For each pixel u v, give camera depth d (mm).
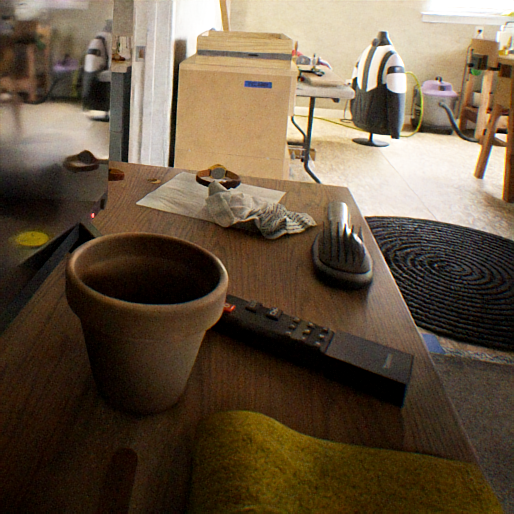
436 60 5070
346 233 580
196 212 722
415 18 5063
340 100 5395
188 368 355
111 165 927
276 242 636
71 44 467
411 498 281
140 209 731
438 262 2289
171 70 1947
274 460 295
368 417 358
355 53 5278
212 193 717
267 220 683
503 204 3029
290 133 4690
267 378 398
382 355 395
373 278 552
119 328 322
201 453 309
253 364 414
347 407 368
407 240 2514
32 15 382
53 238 460
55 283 531
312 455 313
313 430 347
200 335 347
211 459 299
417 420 354
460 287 2072
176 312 317
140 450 329
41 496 295
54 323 464
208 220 696
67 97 467
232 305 458
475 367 1600
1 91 344
